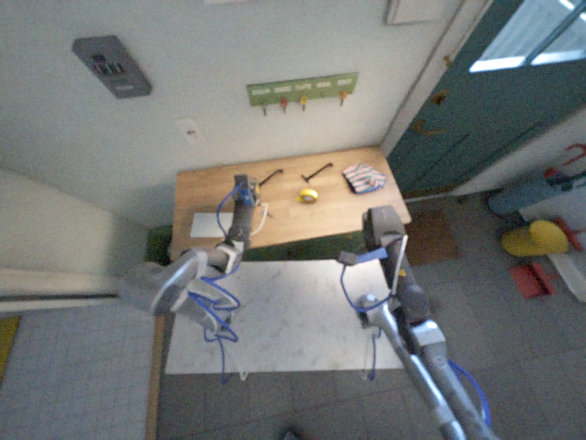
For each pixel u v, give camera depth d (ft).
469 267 5.246
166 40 1.522
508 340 4.613
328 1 1.473
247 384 4.303
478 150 3.983
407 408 4.148
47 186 2.761
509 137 3.728
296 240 2.520
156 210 3.938
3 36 1.354
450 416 1.191
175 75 1.757
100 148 2.340
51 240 2.706
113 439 3.968
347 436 3.983
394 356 2.133
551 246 4.919
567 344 4.582
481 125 3.206
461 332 4.675
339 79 2.004
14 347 4.566
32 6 1.254
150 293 0.930
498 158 4.424
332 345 2.172
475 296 4.975
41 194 2.677
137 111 2.002
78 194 3.061
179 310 1.264
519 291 5.019
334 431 4.012
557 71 2.456
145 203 3.629
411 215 5.777
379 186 2.799
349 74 1.990
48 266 2.627
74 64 1.562
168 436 3.984
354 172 2.783
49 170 2.519
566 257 5.054
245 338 2.198
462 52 2.023
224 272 1.670
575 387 4.280
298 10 1.491
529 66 2.318
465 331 4.683
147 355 4.505
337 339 2.194
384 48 1.847
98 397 4.220
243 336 2.205
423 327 1.330
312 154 3.013
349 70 1.983
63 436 3.985
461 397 1.075
